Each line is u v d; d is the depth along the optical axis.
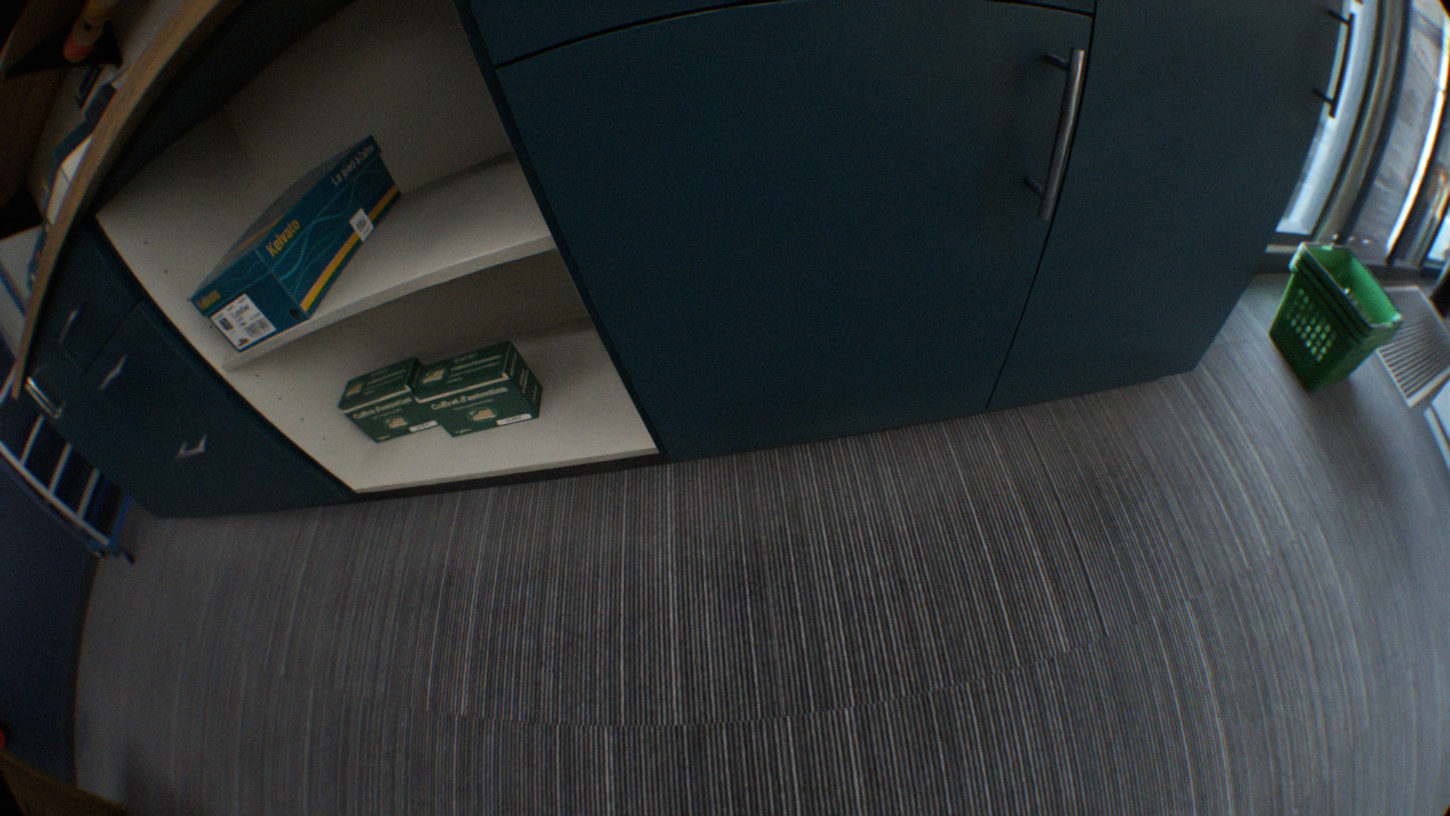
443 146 0.621
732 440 0.704
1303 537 0.496
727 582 0.711
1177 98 0.288
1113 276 0.486
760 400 0.634
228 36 0.177
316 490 0.745
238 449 0.616
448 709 0.624
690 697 0.613
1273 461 0.605
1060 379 0.651
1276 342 0.750
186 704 0.583
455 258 0.459
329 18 0.393
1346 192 0.585
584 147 0.349
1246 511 0.574
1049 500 0.693
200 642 0.703
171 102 0.190
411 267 0.475
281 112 0.478
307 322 0.472
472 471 0.763
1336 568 0.425
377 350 0.911
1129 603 0.561
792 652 0.633
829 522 0.744
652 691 0.624
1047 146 0.357
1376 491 0.447
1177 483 0.649
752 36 0.289
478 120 0.601
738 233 0.432
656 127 0.343
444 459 0.790
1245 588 0.500
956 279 0.490
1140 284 0.496
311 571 0.813
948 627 0.613
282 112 0.478
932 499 0.736
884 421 0.698
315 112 0.504
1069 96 0.279
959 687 0.559
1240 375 0.738
